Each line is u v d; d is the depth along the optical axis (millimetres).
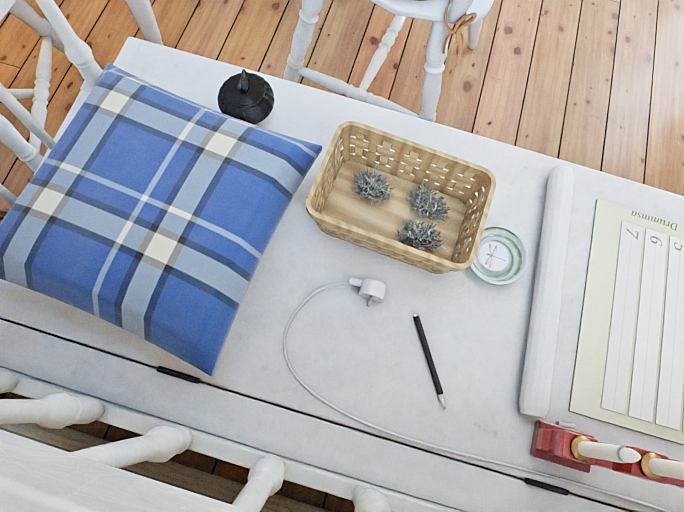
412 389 657
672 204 772
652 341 694
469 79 1385
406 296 697
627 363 682
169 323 571
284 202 659
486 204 650
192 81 784
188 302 574
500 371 672
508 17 1466
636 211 759
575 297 713
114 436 1038
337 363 661
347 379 656
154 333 582
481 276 688
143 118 637
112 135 625
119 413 600
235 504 322
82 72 758
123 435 1040
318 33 1400
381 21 1428
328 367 659
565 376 676
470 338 684
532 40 1445
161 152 622
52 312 657
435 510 589
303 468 594
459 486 625
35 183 608
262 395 642
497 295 706
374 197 726
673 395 672
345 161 750
